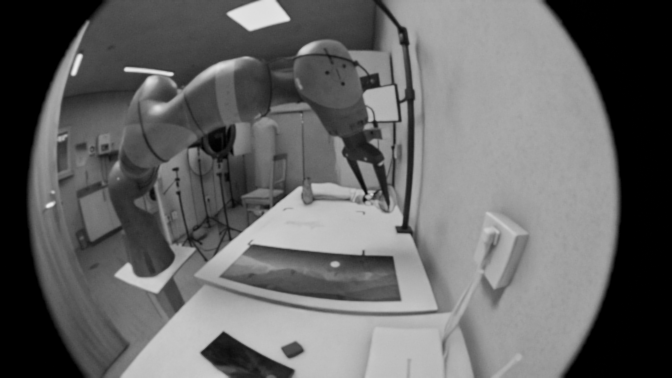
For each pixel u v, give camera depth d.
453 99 0.380
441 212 0.512
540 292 0.103
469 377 0.149
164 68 2.045
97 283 0.861
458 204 0.402
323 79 0.314
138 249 0.481
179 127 0.265
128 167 0.328
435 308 0.360
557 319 0.052
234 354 0.232
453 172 0.431
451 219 0.439
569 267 0.062
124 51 0.905
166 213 1.931
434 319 0.301
